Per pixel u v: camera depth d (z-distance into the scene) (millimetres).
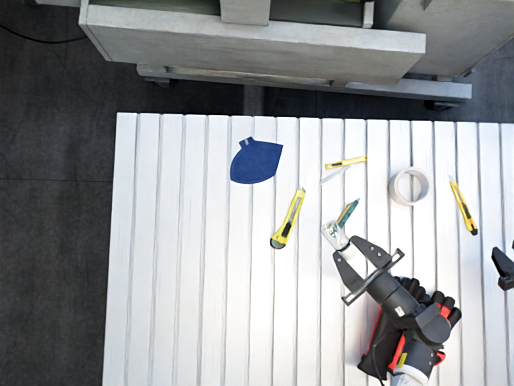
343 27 1285
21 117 1960
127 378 1085
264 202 1135
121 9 1275
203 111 1981
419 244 1133
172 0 1295
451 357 1107
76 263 1903
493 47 1515
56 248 1907
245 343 1100
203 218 1139
